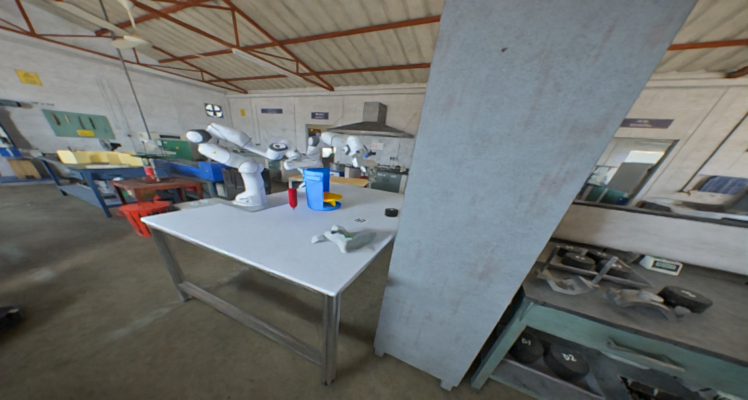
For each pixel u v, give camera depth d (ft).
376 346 3.588
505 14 1.453
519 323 2.566
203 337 3.774
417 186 2.196
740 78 8.179
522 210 1.862
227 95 19.888
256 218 4.000
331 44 10.534
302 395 3.037
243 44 11.774
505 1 1.430
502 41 1.510
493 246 2.092
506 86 1.593
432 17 7.905
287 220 4.033
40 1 10.794
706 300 2.213
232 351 3.573
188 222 3.564
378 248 3.217
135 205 6.959
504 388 3.359
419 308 2.832
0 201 9.022
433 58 1.723
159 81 16.046
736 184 8.995
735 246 2.930
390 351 3.472
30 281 4.729
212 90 19.057
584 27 1.326
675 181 9.921
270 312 4.445
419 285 2.683
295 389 3.103
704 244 3.051
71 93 12.952
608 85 1.374
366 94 14.490
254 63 13.903
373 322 4.415
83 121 13.616
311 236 3.432
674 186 9.995
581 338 2.249
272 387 3.104
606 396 2.901
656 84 8.937
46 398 2.765
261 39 11.067
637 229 3.304
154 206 7.024
